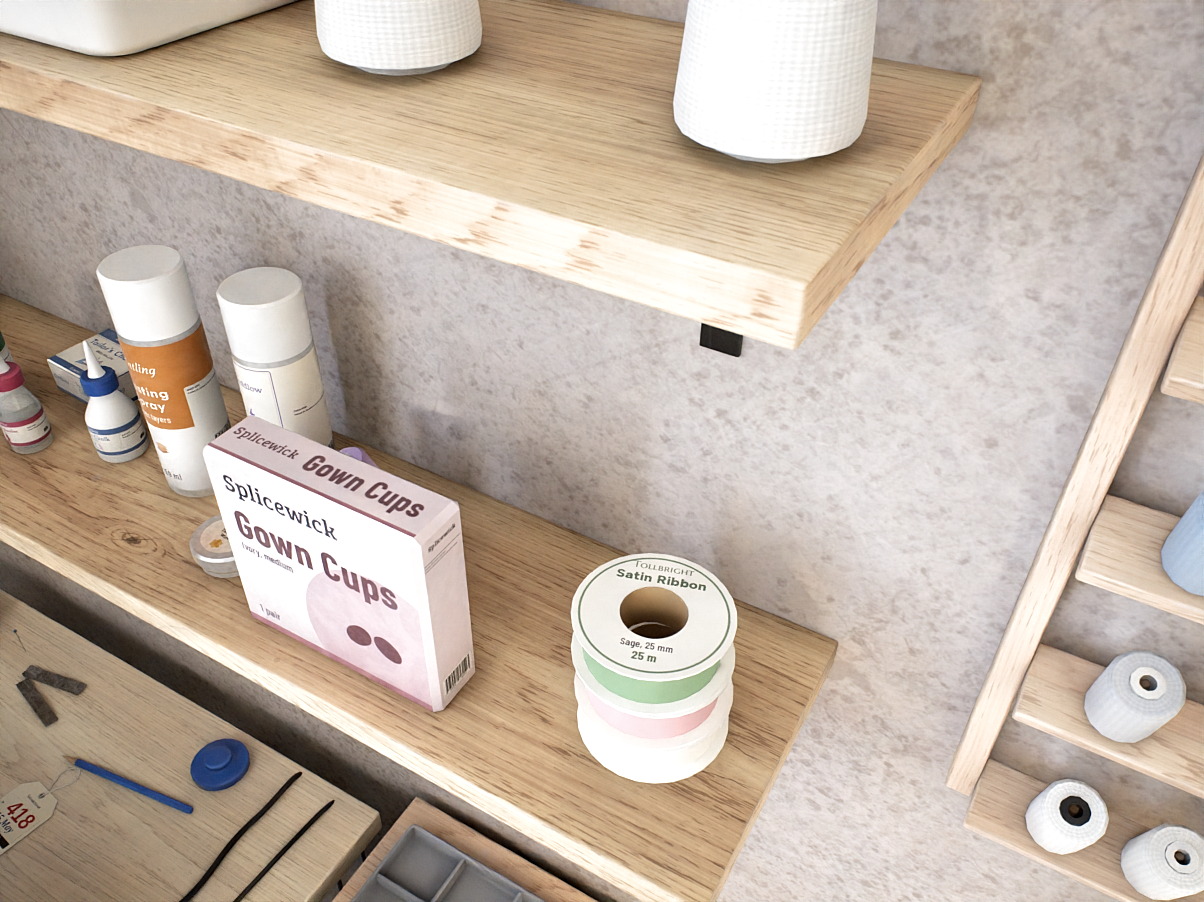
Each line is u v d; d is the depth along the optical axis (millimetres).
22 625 1217
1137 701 449
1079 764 578
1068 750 577
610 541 684
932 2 399
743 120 314
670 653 502
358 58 379
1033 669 515
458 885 966
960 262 451
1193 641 497
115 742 1090
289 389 640
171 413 668
